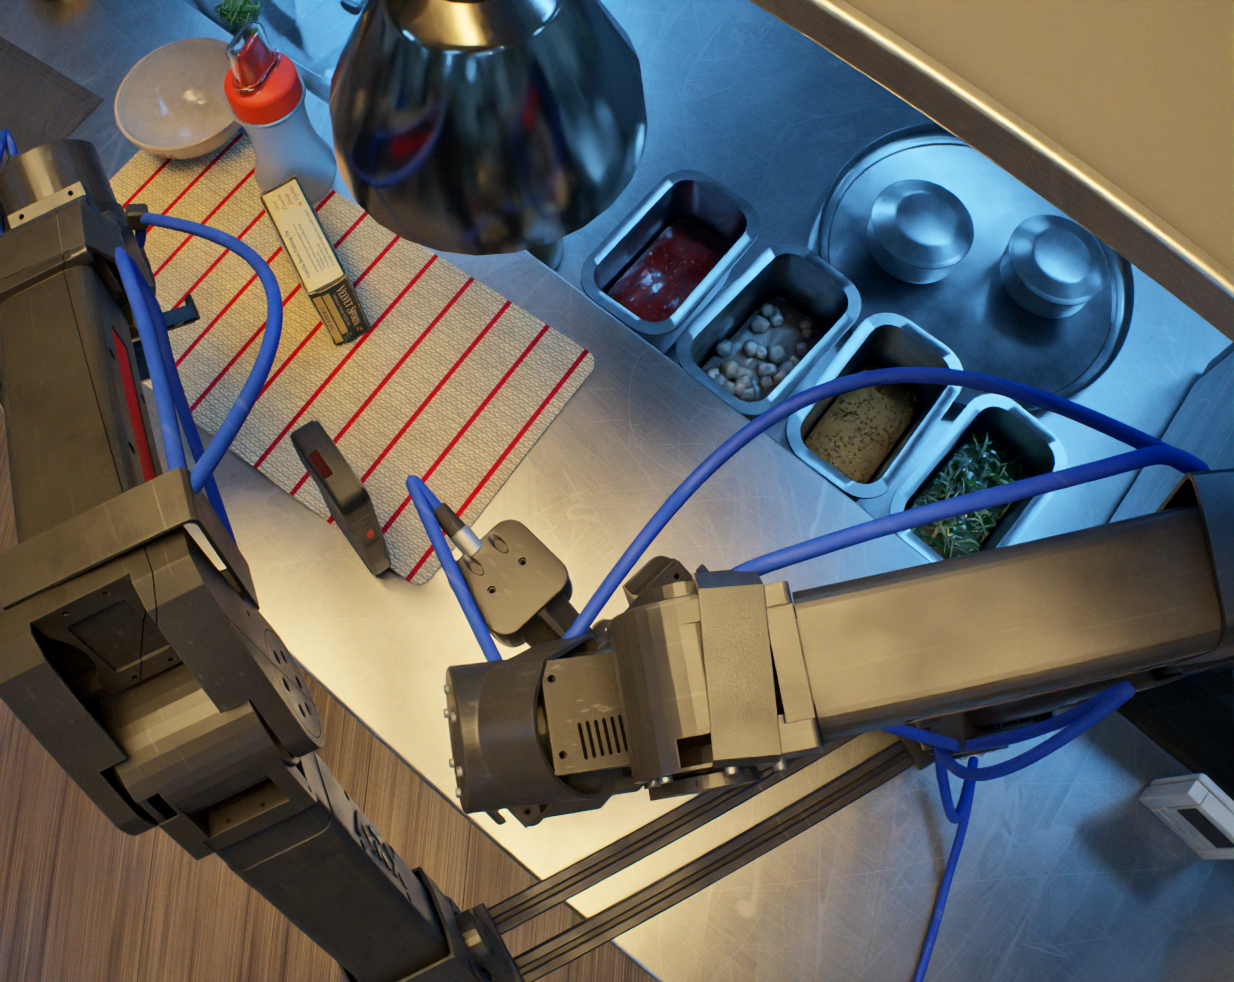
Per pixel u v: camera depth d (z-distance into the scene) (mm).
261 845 416
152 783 365
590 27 425
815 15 199
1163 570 338
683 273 1001
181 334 841
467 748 395
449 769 741
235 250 486
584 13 420
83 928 1579
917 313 1046
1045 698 524
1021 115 188
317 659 763
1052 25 167
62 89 925
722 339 991
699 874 709
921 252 1000
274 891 439
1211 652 336
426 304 858
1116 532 345
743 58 1149
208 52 884
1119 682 461
